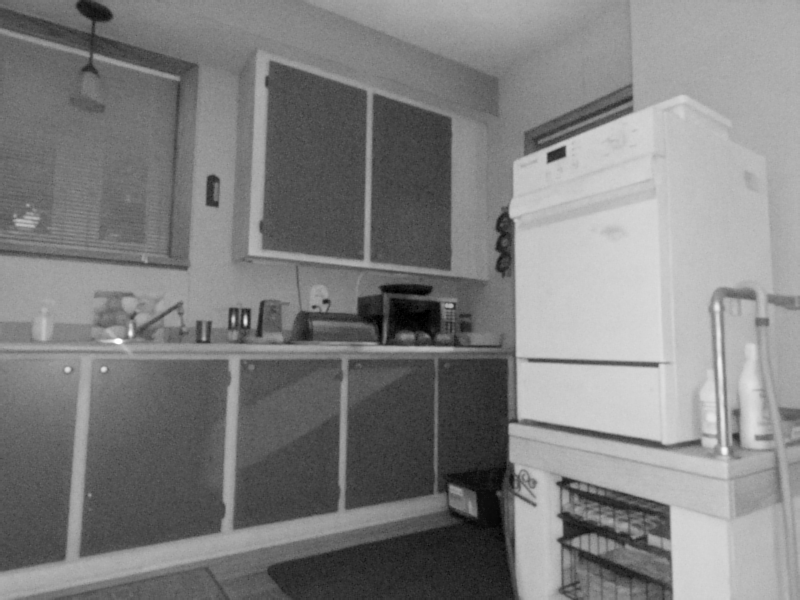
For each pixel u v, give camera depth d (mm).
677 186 1249
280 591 1774
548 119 2955
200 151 2682
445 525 2451
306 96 2670
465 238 3212
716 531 1045
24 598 1705
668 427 1152
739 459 1061
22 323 2208
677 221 1237
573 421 1352
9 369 1742
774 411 1141
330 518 2344
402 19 2747
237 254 2625
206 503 2048
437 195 3092
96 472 1855
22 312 2225
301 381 2301
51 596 1720
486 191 3339
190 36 2478
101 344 1861
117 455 1895
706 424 1170
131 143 2531
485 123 3380
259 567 1963
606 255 1297
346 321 2761
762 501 1097
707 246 1306
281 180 2561
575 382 1355
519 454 1487
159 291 2526
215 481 2073
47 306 2275
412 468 2584
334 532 2328
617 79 2590
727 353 1320
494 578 1875
